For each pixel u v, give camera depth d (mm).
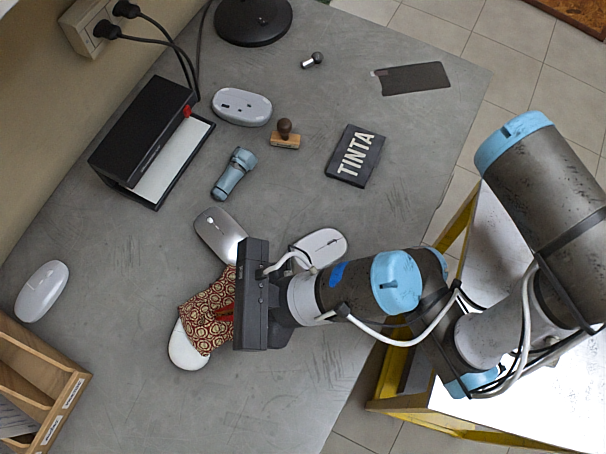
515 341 420
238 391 666
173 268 735
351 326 701
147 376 673
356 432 1326
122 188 774
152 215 768
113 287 723
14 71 597
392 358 1261
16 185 698
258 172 797
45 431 598
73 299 715
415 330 523
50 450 628
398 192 783
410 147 816
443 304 510
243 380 672
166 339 693
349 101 852
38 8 583
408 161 805
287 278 549
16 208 719
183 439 640
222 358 683
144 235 755
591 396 639
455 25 1907
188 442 638
